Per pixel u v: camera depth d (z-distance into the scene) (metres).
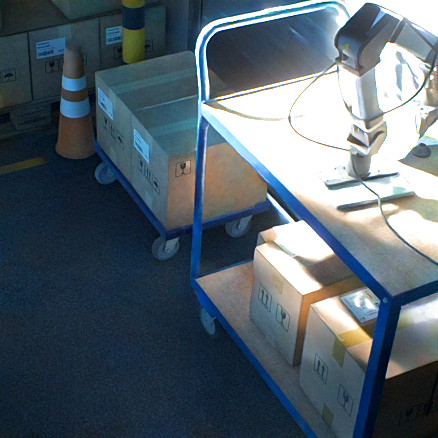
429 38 2.273
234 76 3.772
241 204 3.425
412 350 2.439
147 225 3.602
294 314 2.684
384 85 2.946
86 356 3.075
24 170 3.825
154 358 3.085
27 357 3.057
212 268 3.436
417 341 2.465
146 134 3.262
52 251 3.458
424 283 2.145
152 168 3.292
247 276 3.077
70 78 3.697
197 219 2.919
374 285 2.142
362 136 2.353
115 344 3.122
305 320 2.689
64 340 3.123
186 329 3.193
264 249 2.760
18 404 2.908
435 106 2.427
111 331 3.167
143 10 3.812
